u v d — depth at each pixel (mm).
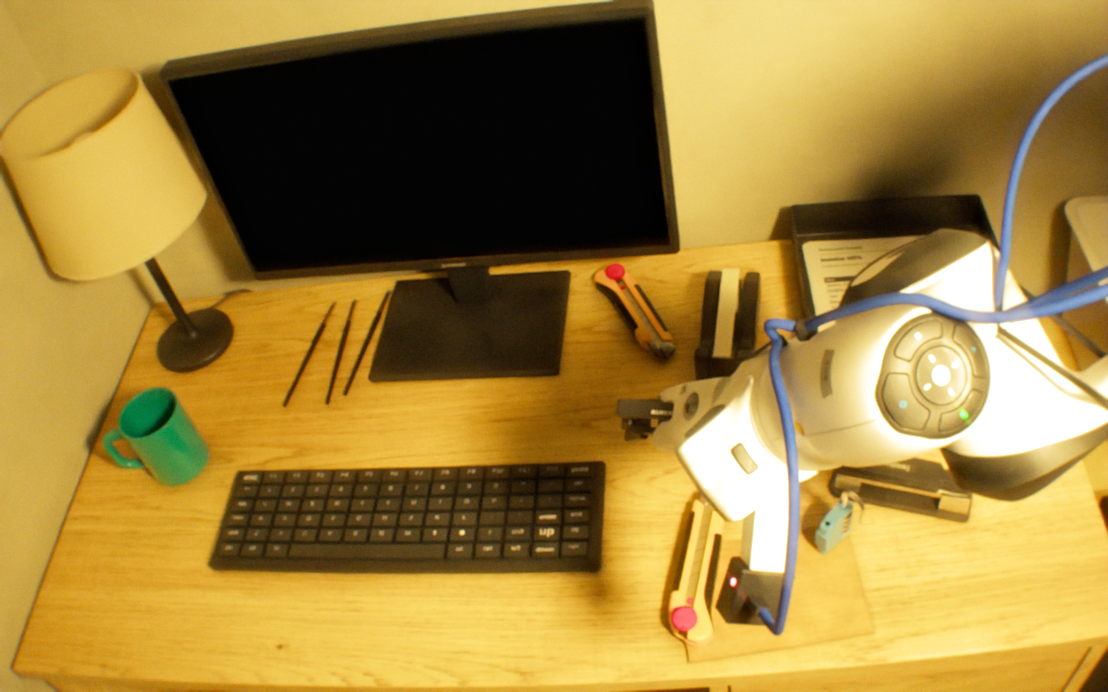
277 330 1295
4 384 1043
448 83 975
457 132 1020
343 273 1187
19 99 1096
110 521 1102
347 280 1398
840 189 1255
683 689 1614
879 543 938
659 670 883
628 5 909
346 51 954
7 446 1038
